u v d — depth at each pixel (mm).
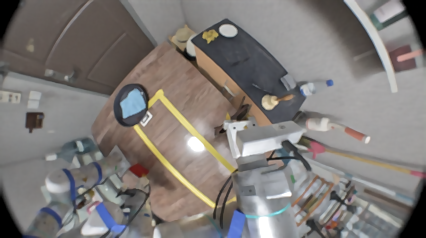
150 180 495
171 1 534
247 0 303
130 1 340
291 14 229
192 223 107
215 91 519
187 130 510
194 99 517
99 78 603
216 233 96
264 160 151
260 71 455
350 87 205
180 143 507
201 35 461
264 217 86
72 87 406
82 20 204
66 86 353
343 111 286
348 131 216
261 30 401
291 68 436
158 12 558
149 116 510
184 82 520
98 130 503
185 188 496
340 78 231
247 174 130
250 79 453
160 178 497
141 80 519
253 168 143
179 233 83
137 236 159
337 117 335
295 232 64
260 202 100
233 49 459
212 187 498
